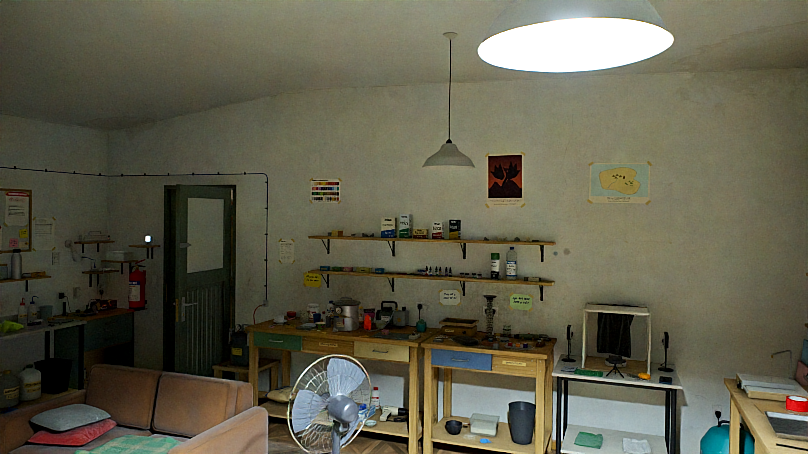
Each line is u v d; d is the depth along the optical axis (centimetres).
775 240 401.6
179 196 481.5
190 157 575.0
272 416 519.7
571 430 433.7
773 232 402.0
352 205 513.8
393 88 499.3
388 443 461.5
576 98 446.8
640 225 431.7
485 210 472.3
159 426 358.3
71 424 338.1
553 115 452.9
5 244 511.5
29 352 535.2
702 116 416.7
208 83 486.2
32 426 351.1
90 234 588.3
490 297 435.3
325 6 311.0
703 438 381.6
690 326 420.6
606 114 439.3
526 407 435.4
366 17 326.4
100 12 331.8
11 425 339.5
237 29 357.6
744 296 408.4
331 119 520.3
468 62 416.3
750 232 406.8
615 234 437.8
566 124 449.6
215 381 353.7
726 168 411.7
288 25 346.0
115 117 562.2
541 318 457.4
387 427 451.8
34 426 352.3
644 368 408.1
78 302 582.5
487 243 452.7
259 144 546.9
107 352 610.6
